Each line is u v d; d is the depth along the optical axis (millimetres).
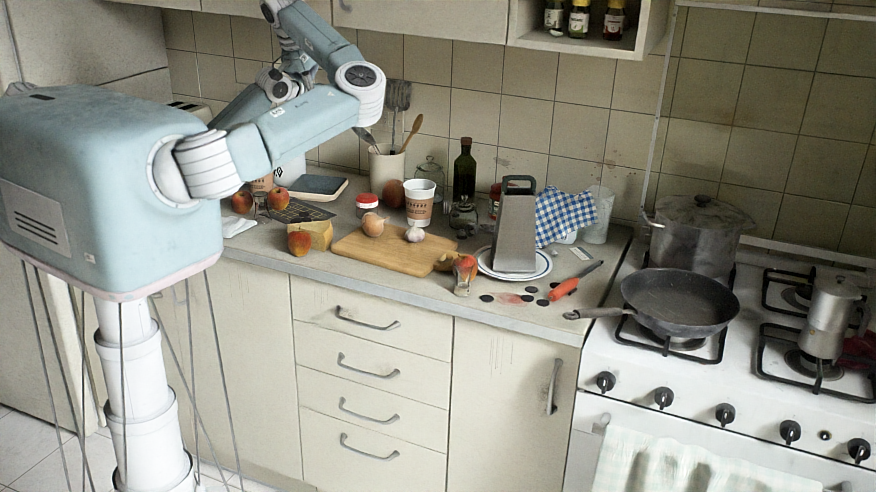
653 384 1464
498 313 1597
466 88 2065
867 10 1606
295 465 2123
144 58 2329
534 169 2079
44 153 1169
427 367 1766
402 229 1930
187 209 1237
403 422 1874
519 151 2076
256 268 1869
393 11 1704
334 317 1826
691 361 1472
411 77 2122
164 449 1574
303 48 1437
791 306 1680
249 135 1186
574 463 1619
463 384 1741
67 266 1259
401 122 2184
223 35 2333
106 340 1450
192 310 2036
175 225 1254
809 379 1428
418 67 2100
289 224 1851
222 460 2370
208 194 1170
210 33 2350
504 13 1600
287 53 1525
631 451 1461
